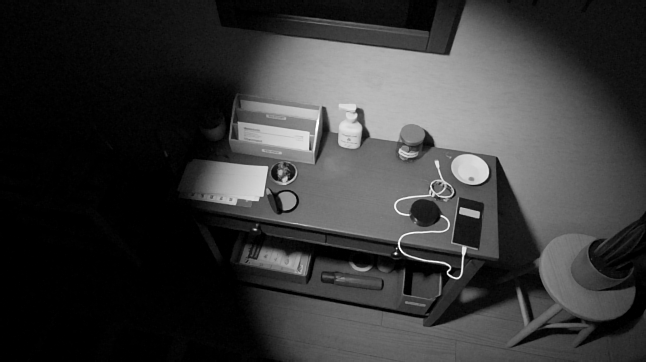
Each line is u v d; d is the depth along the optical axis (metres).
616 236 1.247
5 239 2.035
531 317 1.825
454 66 1.065
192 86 1.313
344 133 1.254
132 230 1.948
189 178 1.244
